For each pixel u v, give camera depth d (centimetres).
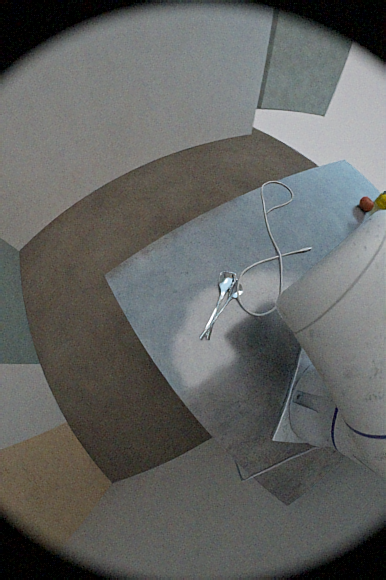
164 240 39.0
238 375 30.3
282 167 170.3
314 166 179.0
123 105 91.2
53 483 38.2
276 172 165.4
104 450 83.4
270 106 279.2
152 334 32.6
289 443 25.2
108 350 107.0
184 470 65.8
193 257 37.6
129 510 39.9
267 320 33.4
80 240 135.1
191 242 38.8
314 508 15.5
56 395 94.2
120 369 103.3
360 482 13.7
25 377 77.7
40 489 28.2
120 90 75.4
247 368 30.6
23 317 107.2
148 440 88.4
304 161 181.2
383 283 6.8
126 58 47.1
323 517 11.3
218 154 174.6
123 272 36.6
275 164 171.7
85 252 130.8
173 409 96.0
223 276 34.4
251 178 158.9
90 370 102.2
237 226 40.3
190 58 66.3
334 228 41.5
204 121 151.0
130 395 98.1
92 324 112.2
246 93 126.5
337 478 19.9
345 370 9.5
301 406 23.5
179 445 87.9
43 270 126.6
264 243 38.9
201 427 92.2
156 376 102.6
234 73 94.2
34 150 74.1
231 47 58.1
